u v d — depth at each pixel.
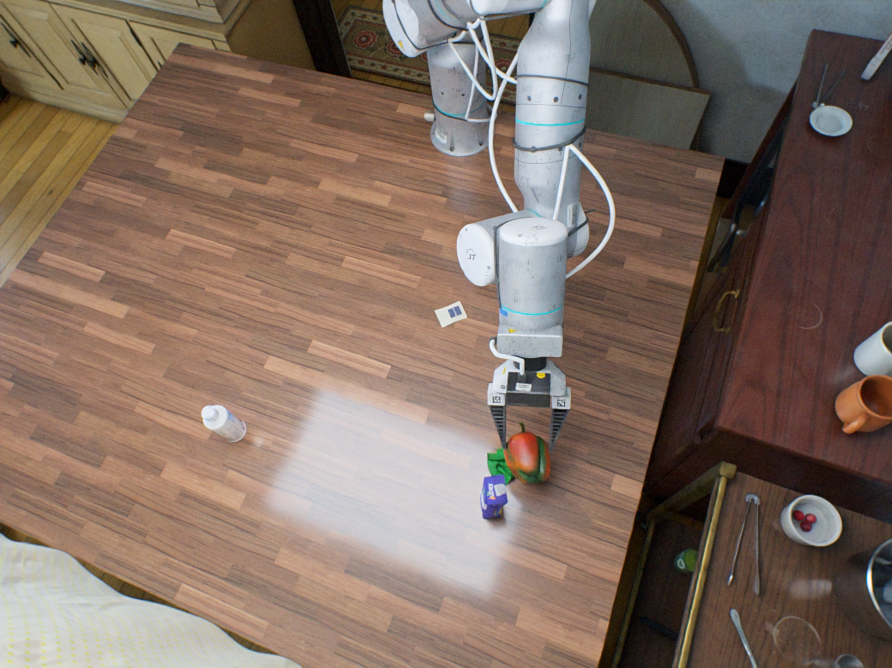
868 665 1.078
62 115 3.014
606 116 2.143
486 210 1.430
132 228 1.518
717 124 2.156
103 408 1.321
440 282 1.363
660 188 1.405
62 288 1.464
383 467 1.204
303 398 1.282
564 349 1.267
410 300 1.352
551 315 0.907
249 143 1.594
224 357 1.342
